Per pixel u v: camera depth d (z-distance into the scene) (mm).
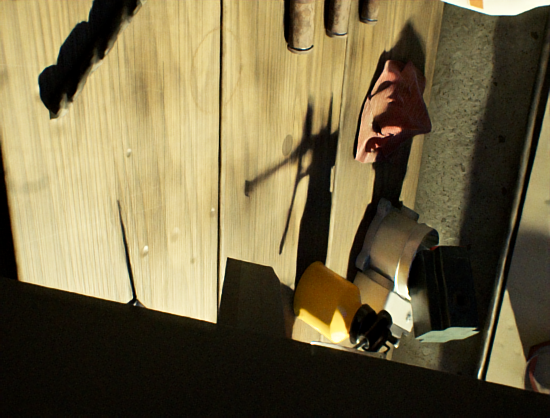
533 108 823
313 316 799
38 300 60
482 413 60
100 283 555
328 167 787
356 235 896
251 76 628
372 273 926
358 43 757
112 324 59
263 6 612
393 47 822
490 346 994
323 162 775
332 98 749
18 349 53
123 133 526
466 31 887
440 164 971
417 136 954
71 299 61
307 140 735
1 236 492
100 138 510
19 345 53
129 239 566
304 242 795
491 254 951
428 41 892
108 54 492
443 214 991
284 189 728
